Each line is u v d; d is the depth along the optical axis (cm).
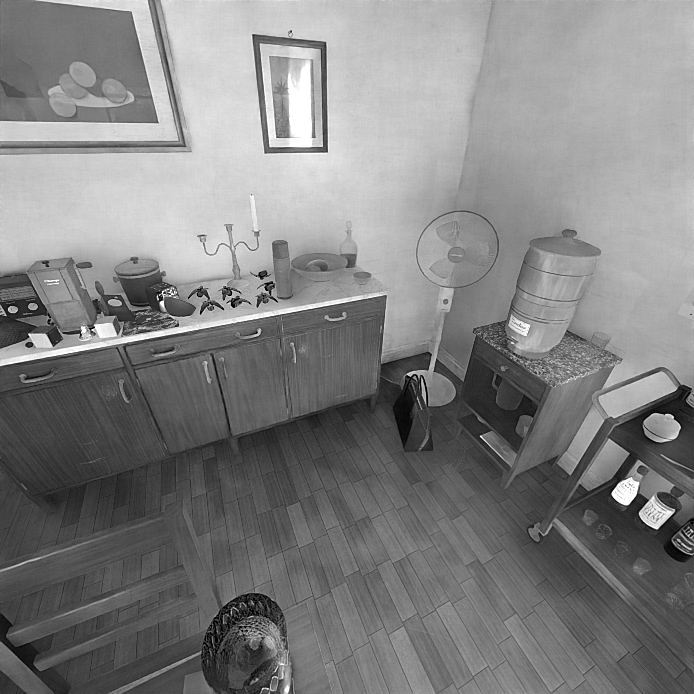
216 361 152.7
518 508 165.2
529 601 132.8
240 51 137.9
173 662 82.9
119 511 161.5
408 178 195.8
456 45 169.9
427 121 183.4
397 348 263.2
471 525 157.9
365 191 189.3
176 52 130.5
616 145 132.3
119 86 128.1
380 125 174.6
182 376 149.6
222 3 128.8
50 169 132.9
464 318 233.3
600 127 135.9
